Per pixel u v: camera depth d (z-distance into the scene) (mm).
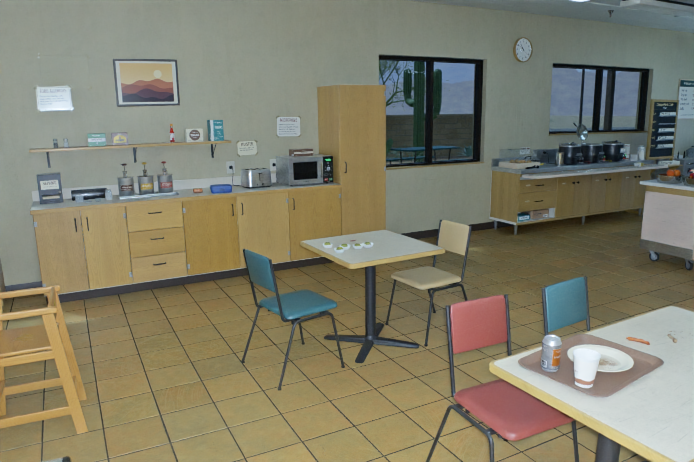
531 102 7835
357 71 6492
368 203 6237
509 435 2116
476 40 7190
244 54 5847
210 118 5815
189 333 4285
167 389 3407
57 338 2785
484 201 7779
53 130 5153
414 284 4004
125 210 5224
